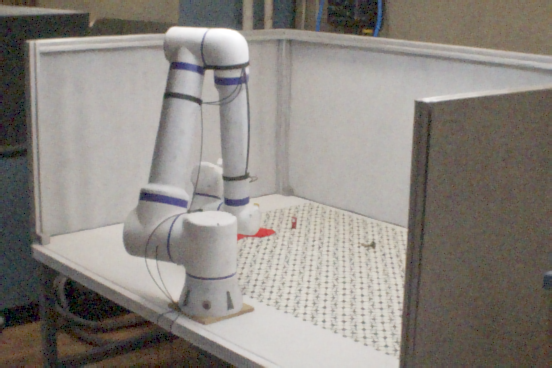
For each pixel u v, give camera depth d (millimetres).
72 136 3536
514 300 2294
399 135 3743
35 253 3413
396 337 2633
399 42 3598
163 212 2783
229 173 2955
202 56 2841
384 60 3738
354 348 2554
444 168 1998
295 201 4165
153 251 2782
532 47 4160
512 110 2129
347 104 3936
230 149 2925
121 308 4817
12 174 4370
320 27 5209
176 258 2760
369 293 2991
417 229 2000
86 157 3592
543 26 4098
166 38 2884
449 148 1996
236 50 2808
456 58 3460
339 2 4927
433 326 2087
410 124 3681
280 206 4072
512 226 2232
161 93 3773
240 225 2993
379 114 3800
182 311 2774
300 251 3428
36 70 3319
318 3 5174
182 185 2845
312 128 4121
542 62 3128
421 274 2015
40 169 3408
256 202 4132
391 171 3805
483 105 2045
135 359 4188
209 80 3922
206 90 3924
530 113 2187
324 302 2906
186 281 2770
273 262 3293
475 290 2161
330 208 4056
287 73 4157
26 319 4564
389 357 2496
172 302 2838
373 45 3705
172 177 2817
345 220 3864
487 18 4329
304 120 4158
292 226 3693
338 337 2630
